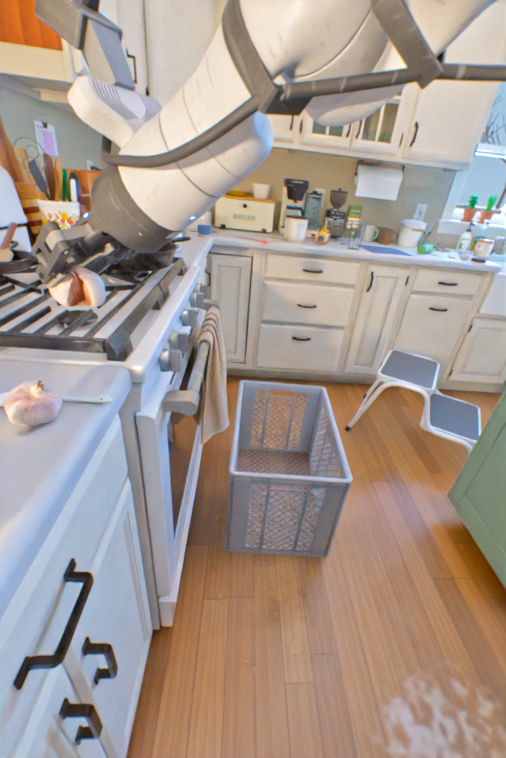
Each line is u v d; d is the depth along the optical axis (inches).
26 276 37.48
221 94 8.32
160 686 35.97
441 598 47.00
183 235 69.48
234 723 34.09
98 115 9.83
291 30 6.88
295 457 68.62
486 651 41.91
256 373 94.78
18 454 14.21
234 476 42.52
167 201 10.57
